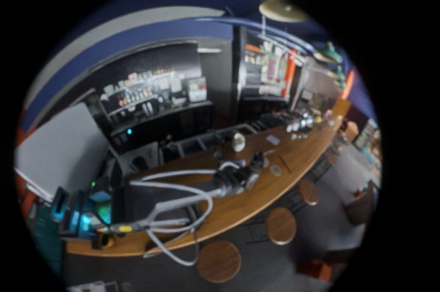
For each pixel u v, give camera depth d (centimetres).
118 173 60.9
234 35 124.0
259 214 127.1
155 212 16.4
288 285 41.3
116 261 84.5
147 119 190.6
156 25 72.8
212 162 70.9
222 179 24.6
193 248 107.9
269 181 54.8
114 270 72.7
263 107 285.7
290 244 82.8
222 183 23.6
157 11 58.0
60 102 88.6
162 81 190.8
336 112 147.7
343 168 125.6
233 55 169.8
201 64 328.8
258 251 91.2
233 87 238.1
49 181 33.8
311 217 95.8
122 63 123.3
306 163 58.1
